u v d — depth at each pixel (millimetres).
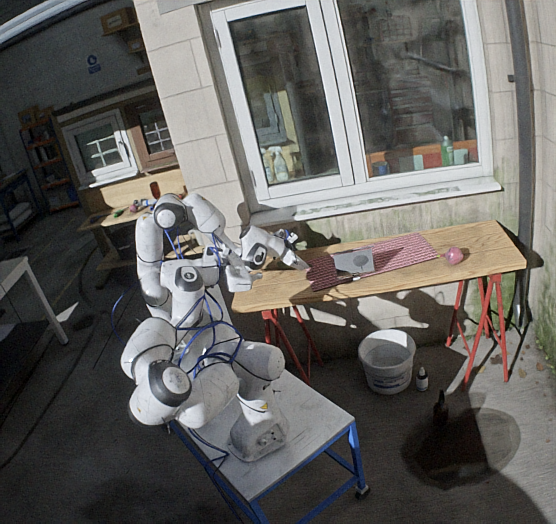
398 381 2108
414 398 2102
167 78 1772
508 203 1970
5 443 2284
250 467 1311
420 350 2388
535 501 1408
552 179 1772
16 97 5817
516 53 1544
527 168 1789
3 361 2697
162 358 1050
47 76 5660
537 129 1770
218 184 2016
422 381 2085
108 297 3692
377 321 2360
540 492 1435
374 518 1578
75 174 3642
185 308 1300
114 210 3743
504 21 1540
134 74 5670
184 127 1884
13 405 2612
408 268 1794
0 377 2532
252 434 1332
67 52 5479
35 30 5217
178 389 945
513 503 1440
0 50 5342
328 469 1854
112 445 2198
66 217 6159
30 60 5517
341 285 1796
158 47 1701
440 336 2396
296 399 1538
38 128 6090
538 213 1982
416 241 1957
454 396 2042
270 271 2011
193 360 1843
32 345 2812
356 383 2291
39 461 2132
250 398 1287
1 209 6024
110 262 3830
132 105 3315
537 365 2038
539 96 1690
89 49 5467
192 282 1279
